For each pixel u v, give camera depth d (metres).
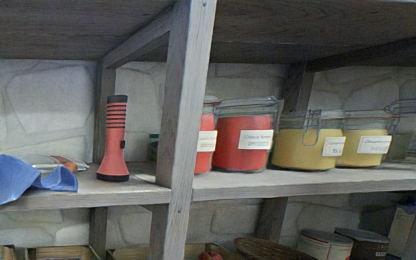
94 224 0.692
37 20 0.399
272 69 0.713
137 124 0.697
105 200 0.363
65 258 0.756
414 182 0.429
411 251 0.506
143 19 0.401
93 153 0.681
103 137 0.641
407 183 0.427
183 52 0.341
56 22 0.408
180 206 0.384
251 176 0.461
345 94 0.768
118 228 0.767
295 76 0.693
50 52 0.565
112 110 0.415
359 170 0.506
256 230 0.825
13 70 0.632
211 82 0.700
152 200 0.372
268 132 0.464
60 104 0.661
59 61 0.639
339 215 0.852
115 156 0.426
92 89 0.664
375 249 0.684
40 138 0.680
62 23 0.412
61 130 0.683
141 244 0.783
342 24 0.433
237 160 0.490
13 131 0.667
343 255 0.673
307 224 0.843
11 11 0.368
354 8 0.374
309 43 0.534
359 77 0.755
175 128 0.361
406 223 0.754
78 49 0.547
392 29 0.459
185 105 0.351
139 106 0.688
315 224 0.847
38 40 0.488
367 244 0.689
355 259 0.709
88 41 0.498
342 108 0.776
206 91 0.703
